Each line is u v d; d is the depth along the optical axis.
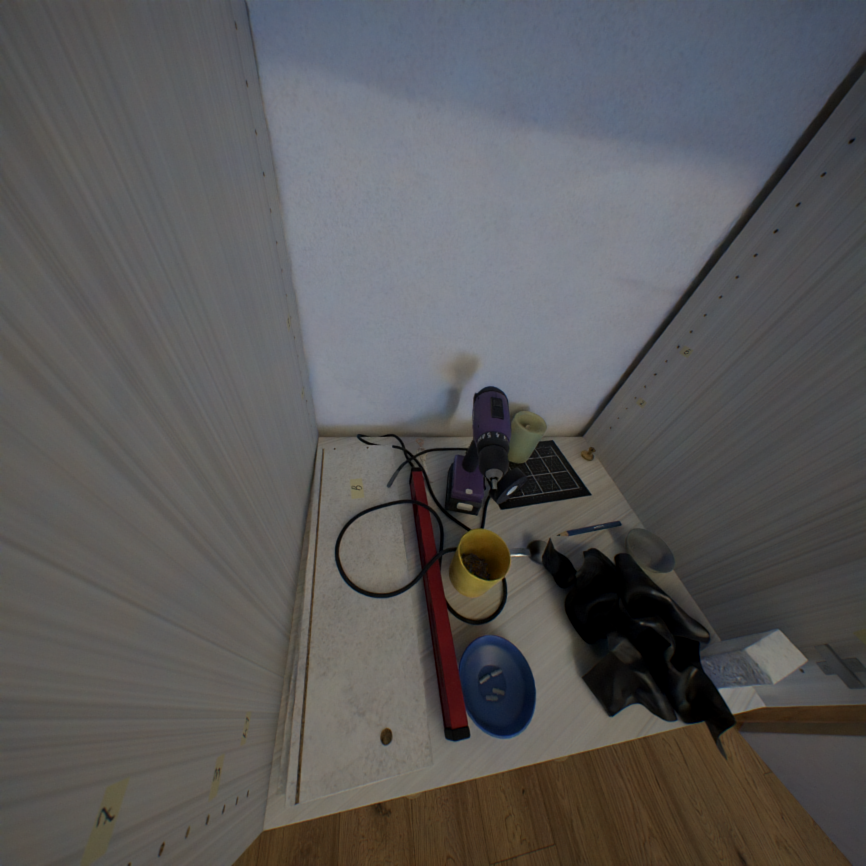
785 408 0.433
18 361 0.094
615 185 0.429
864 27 0.349
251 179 0.286
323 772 0.325
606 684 0.419
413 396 0.666
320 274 0.461
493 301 0.531
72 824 0.110
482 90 0.344
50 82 0.103
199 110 0.197
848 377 0.376
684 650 0.473
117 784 0.130
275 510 0.360
